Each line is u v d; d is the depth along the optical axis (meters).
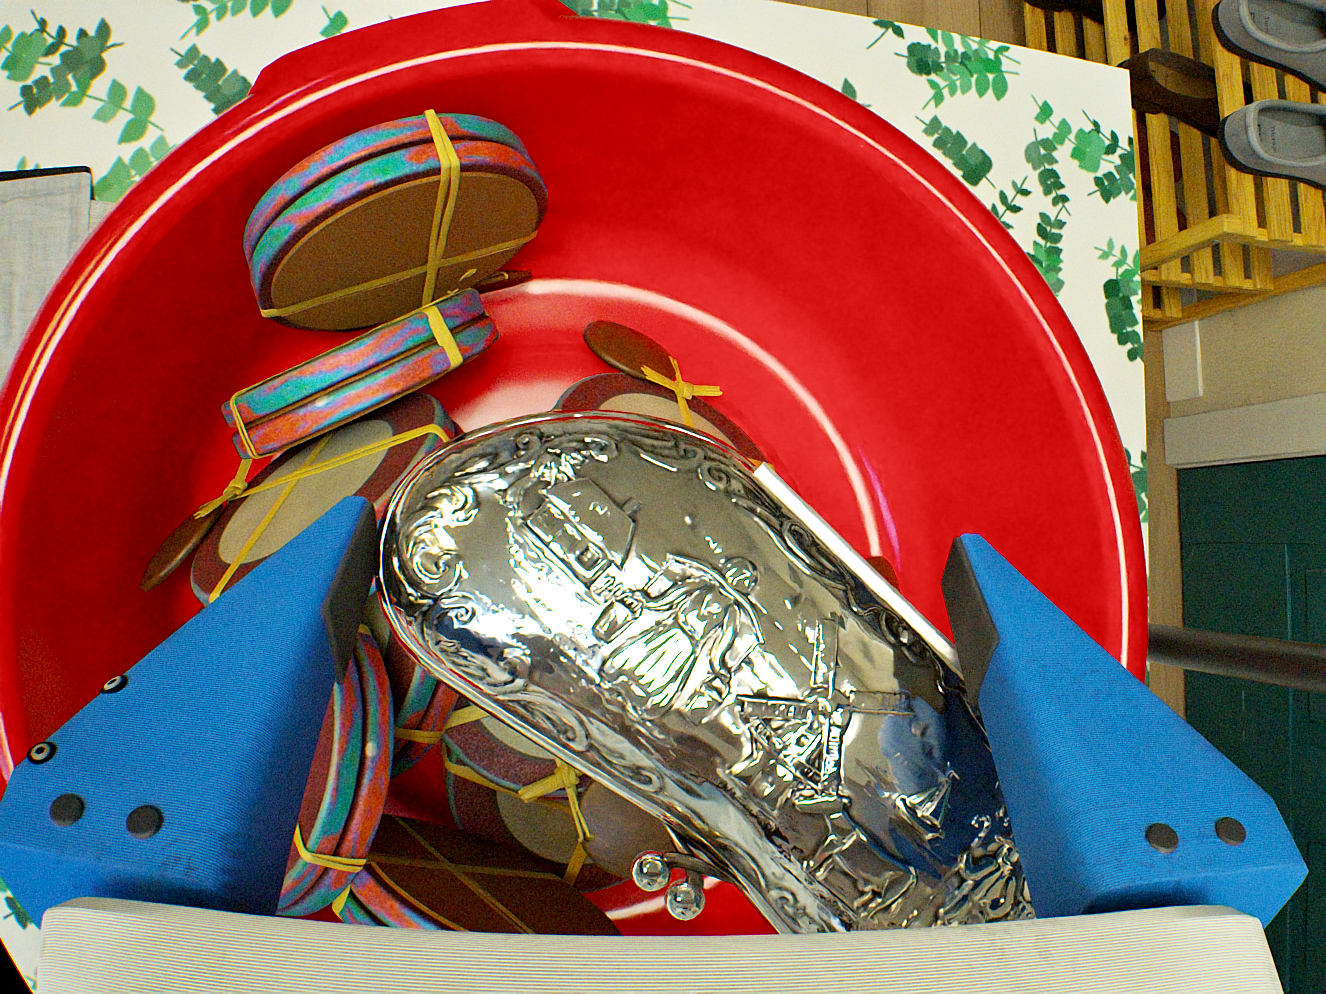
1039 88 0.527
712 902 0.420
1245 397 1.372
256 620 0.123
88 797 0.091
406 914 0.261
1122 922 0.108
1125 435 0.529
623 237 0.420
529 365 0.412
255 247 0.277
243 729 0.107
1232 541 1.398
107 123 0.348
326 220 0.268
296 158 0.277
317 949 0.082
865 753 0.161
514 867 0.340
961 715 0.170
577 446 0.156
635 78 0.311
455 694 0.317
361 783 0.268
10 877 0.086
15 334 0.326
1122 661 0.356
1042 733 0.141
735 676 0.156
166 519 0.321
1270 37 0.972
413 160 0.273
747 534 0.162
